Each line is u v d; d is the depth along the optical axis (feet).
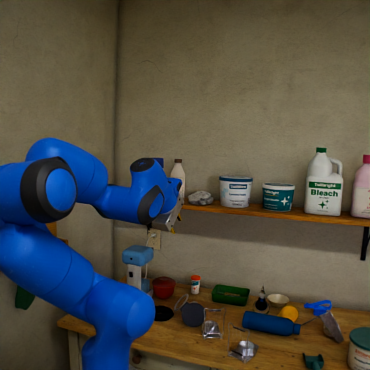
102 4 5.374
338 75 4.780
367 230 4.840
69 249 2.052
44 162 1.743
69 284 1.981
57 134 4.693
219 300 5.167
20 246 1.750
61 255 1.936
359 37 4.617
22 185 1.665
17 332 4.164
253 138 5.301
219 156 5.515
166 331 4.316
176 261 5.959
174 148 5.764
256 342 4.098
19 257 1.738
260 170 5.314
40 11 4.124
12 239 1.766
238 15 5.177
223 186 4.991
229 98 5.365
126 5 5.804
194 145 5.639
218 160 5.527
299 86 4.987
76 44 4.882
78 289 2.043
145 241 6.128
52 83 4.499
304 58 4.917
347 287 5.022
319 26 4.791
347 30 4.663
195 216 5.756
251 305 5.124
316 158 4.584
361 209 4.417
